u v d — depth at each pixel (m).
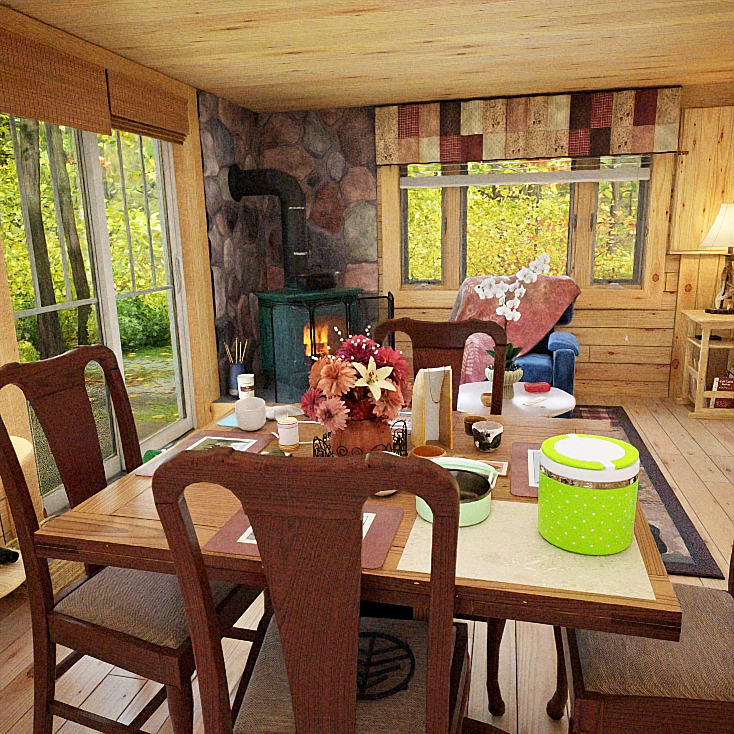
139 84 3.196
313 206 4.888
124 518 1.221
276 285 5.088
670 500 2.922
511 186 4.652
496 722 1.661
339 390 1.337
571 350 3.930
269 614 1.422
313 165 4.807
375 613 1.633
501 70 3.631
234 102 4.375
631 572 0.992
